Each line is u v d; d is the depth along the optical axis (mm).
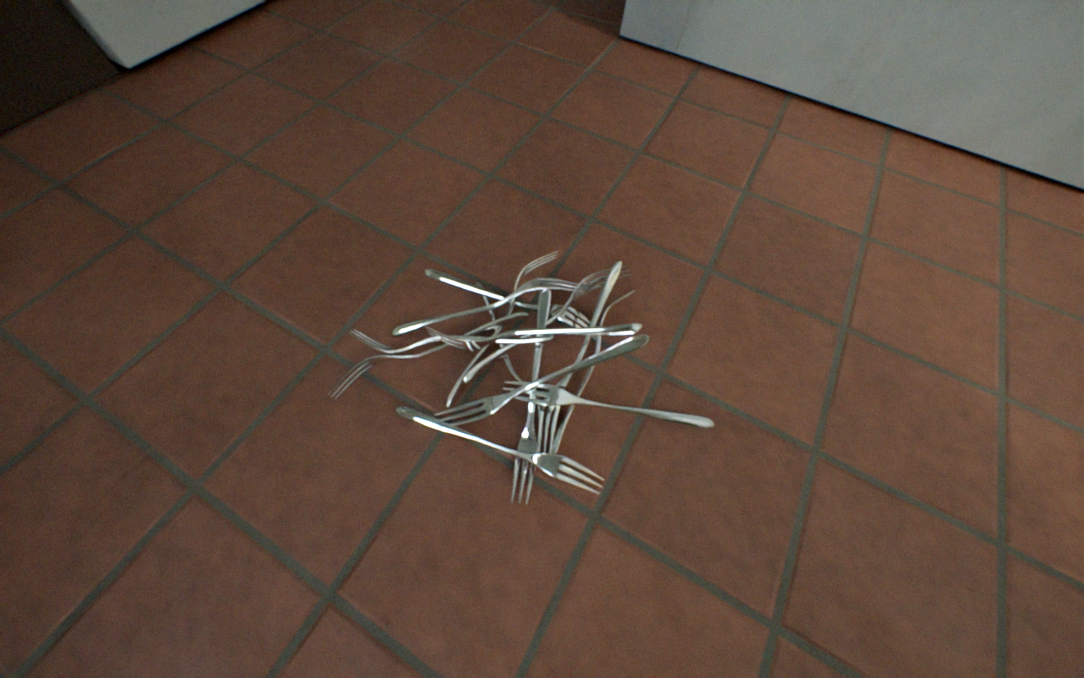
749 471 327
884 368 376
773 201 480
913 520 312
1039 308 413
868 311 406
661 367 371
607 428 342
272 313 388
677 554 297
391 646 267
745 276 424
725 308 404
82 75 540
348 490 313
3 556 286
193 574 284
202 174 479
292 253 425
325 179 480
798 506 315
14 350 363
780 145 532
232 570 285
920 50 477
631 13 612
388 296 401
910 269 434
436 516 306
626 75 603
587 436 338
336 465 322
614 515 309
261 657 262
